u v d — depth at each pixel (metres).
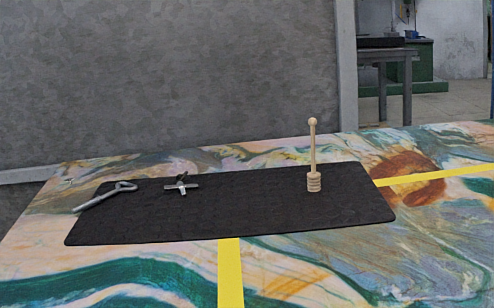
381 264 0.477
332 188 0.669
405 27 5.292
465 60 5.484
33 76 0.893
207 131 0.966
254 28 0.898
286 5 0.885
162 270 0.507
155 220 0.621
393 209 0.592
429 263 0.464
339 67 0.919
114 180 0.782
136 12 0.868
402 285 0.435
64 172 0.843
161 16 0.876
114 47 0.889
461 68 5.520
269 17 0.892
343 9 0.875
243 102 0.950
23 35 0.860
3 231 1.015
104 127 0.946
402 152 0.787
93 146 0.959
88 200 0.709
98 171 0.832
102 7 0.858
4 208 0.994
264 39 0.907
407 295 0.419
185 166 0.817
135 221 0.622
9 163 0.956
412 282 0.437
